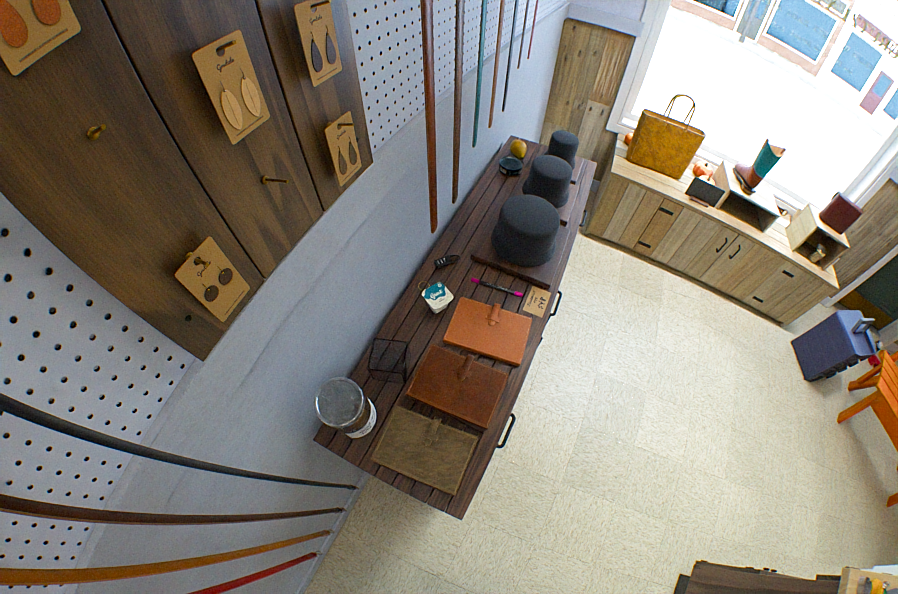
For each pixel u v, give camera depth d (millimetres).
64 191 146
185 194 245
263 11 219
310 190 404
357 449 709
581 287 1935
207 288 291
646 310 1850
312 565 1132
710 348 1709
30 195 123
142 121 180
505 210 882
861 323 1174
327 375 731
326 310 629
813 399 1478
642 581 1123
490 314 864
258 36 231
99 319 230
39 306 170
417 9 458
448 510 642
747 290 1723
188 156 233
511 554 1242
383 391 778
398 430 715
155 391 316
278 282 444
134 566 239
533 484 1399
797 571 974
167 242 246
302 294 508
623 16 1316
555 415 1561
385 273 814
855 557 891
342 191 466
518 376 793
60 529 199
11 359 151
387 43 443
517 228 850
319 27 267
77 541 220
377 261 749
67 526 209
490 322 849
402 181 700
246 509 578
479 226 1036
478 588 1169
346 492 1226
